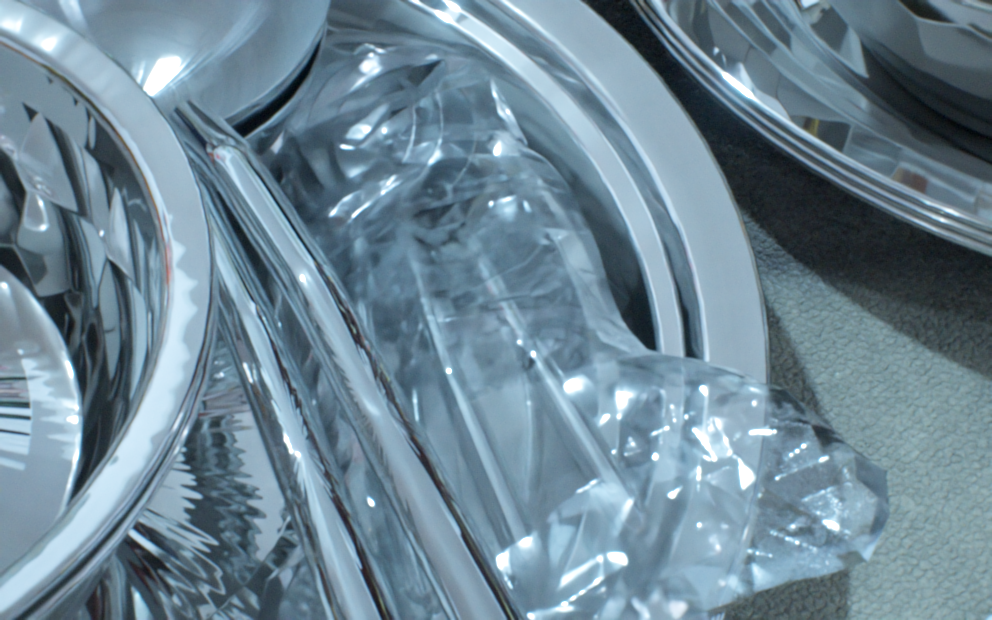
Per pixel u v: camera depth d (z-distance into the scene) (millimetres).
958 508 489
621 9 578
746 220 537
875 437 500
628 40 572
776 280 526
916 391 507
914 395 506
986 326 517
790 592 477
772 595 477
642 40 572
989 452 497
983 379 509
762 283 526
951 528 486
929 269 527
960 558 481
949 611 474
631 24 575
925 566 480
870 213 537
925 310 520
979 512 488
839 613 474
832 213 538
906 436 500
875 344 515
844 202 539
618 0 580
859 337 516
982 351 513
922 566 480
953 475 494
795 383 509
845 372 510
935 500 490
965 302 521
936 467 495
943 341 515
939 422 502
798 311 521
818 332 517
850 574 480
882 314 520
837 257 530
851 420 503
